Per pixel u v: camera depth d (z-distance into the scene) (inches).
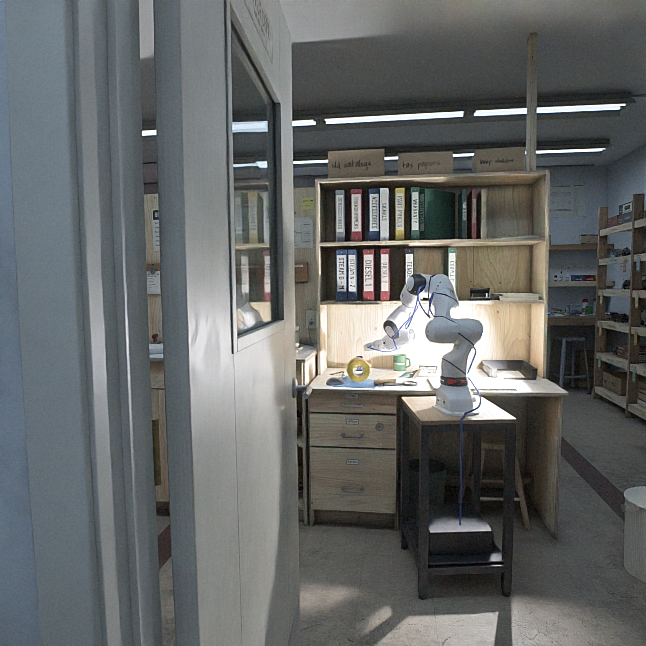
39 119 20.05
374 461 103.56
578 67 134.82
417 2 103.28
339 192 114.23
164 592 84.13
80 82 20.27
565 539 99.91
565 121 180.67
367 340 126.91
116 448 23.00
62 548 21.44
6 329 21.80
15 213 20.53
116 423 23.01
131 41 24.13
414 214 112.19
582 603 79.48
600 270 216.71
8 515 22.53
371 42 120.67
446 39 119.32
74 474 21.06
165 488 110.96
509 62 131.94
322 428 104.64
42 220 20.37
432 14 108.00
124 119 22.79
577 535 101.39
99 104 21.58
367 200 124.22
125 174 22.92
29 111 20.09
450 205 118.31
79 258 20.68
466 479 112.30
